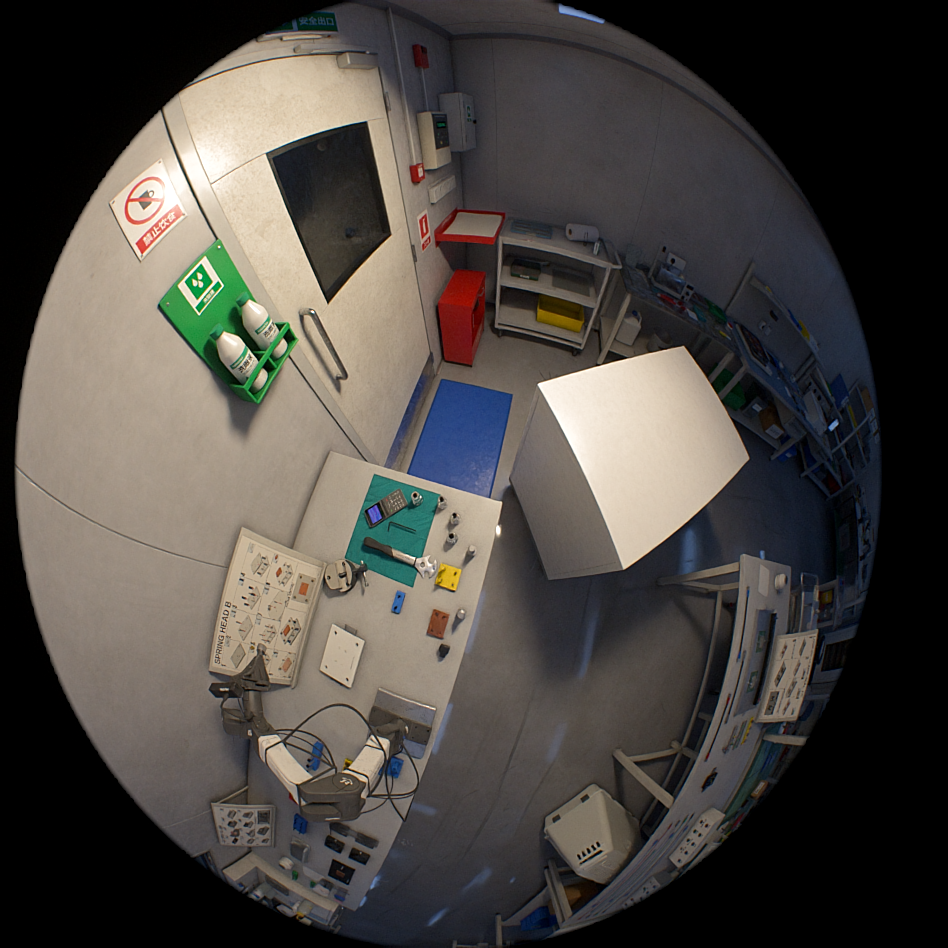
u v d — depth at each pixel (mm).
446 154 918
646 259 1377
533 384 1983
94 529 153
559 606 1393
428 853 691
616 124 568
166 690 263
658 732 906
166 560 354
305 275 609
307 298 654
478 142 1077
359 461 952
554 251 1329
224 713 307
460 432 1873
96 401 144
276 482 735
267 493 702
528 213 1509
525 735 1105
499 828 790
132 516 261
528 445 1120
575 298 1569
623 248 1412
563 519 960
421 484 897
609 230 1345
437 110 713
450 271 1786
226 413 500
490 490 1698
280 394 674
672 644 1155
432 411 1960
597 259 1243
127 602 219
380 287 1013
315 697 644
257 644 585
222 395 475
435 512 857
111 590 178
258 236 398
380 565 807
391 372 1353
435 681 661
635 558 614
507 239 1372
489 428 1865
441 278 1657
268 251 450
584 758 965
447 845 734
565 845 459
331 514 885
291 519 837
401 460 1802
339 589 761
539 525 1272
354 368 1021
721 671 932
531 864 536
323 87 211
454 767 1054
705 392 793
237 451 561
